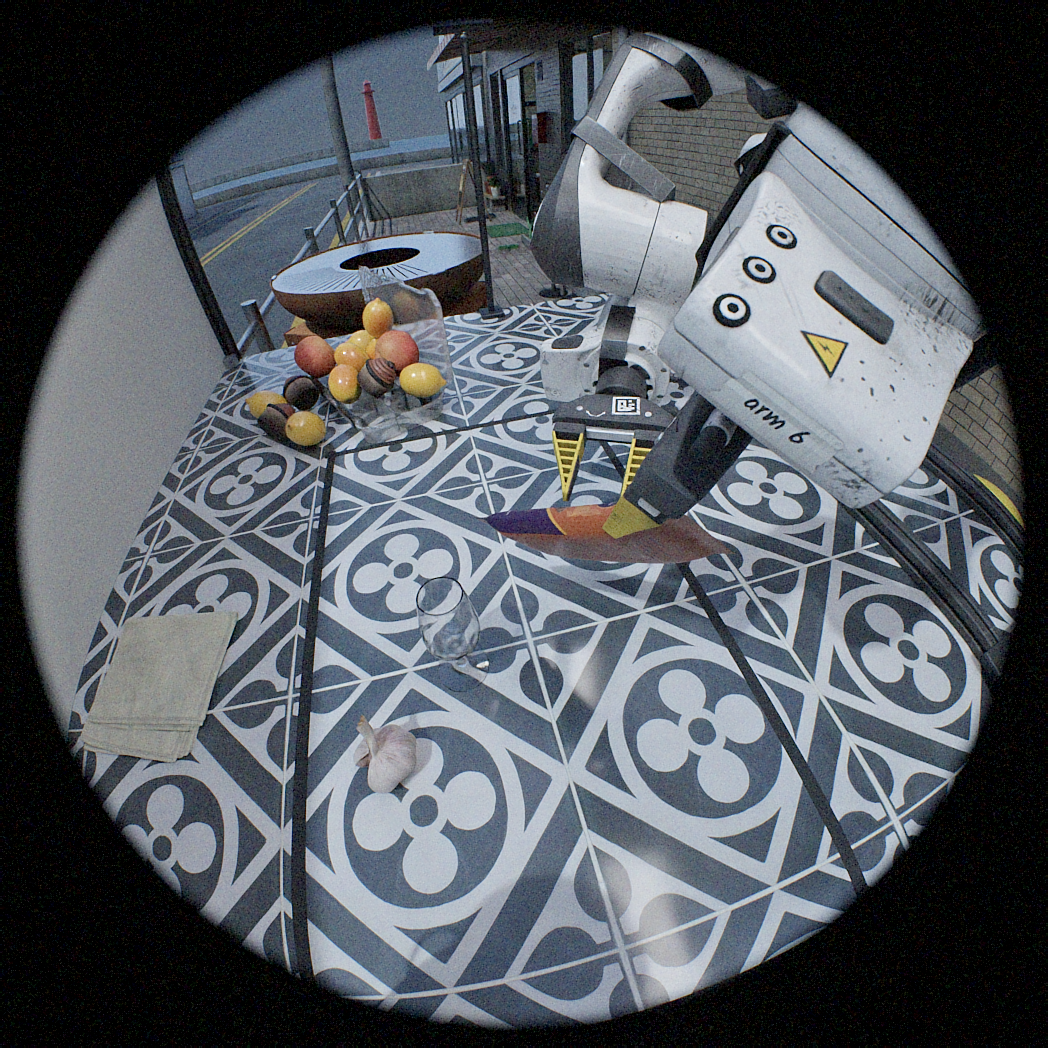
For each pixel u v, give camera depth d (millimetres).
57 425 487
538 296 3837
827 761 361
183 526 640
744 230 95
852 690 404
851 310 88
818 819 328
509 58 5061
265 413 751
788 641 449
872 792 335
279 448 770
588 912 301
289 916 301
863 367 87
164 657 468
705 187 2415
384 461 719
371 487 674
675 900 301
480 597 516
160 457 732
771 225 95
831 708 394
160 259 788
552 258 398
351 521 623
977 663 399
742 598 491
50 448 470
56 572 455
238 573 566
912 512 564
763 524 568
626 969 270
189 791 371
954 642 422
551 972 273
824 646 440
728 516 583
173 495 698
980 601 452
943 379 89
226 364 1045
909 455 84
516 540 358
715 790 356
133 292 690
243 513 651
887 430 84
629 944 283
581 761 383
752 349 87
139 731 407
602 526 276
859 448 85
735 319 87
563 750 391
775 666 431
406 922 301
